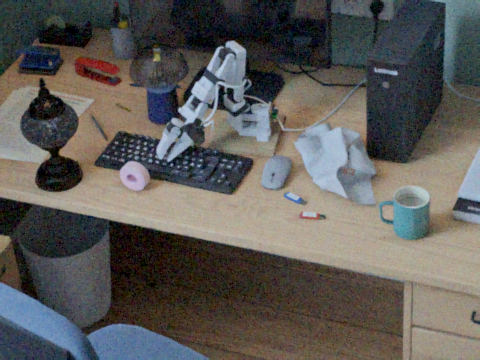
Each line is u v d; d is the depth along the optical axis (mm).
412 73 3016
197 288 3931
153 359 2990
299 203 3036
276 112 3201
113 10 3547
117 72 3486
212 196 3083
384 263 2850
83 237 3885
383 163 3143
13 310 2451
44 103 3027
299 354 3679
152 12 3363
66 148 3281
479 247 2872
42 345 2424
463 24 3325
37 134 3026
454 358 2973
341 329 3749
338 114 3323
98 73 3546
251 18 3268
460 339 2932
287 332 3753
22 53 3537
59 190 3133
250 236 2954
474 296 2840
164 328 3800
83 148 3276
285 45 3281
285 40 3272
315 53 3264
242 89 3152
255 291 3903
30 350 2464
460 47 3368
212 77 3100
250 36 3301
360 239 2921
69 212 3844
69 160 3169
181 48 3401
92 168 3205
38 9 3835
